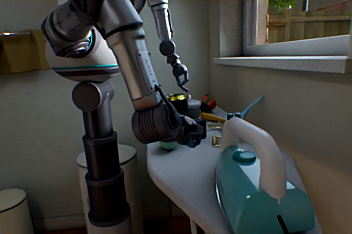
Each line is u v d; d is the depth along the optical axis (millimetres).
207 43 1572
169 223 1762
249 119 1030
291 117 723
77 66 673
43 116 1564
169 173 572
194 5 1510
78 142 1629
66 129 1600
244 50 1347
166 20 886
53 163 1643
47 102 1547
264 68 865
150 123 379
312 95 622
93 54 664
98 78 735
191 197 470
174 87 1615
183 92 1629
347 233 537
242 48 1375
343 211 545
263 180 337
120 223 863
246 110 907
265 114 884
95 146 794
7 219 1416
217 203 446
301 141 682
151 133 385
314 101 616
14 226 1447
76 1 368
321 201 616
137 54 367
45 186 1674
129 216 907
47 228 1734
